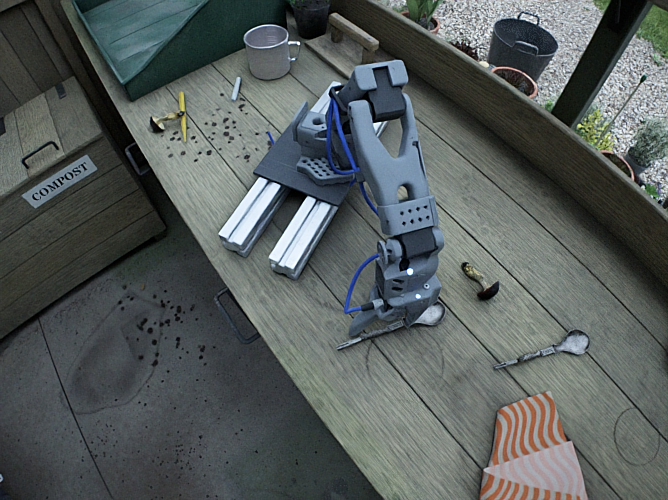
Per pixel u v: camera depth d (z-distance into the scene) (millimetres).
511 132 640
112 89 748
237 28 755
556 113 588
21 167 963
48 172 995
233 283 529
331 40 798
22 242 1085
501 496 378
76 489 1082
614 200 534
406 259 392
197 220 580
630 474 394
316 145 533
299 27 798
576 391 452
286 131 609
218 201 598
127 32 859
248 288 526
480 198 602
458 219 582
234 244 523
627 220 530
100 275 1488
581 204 594
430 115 696
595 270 539
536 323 500
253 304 514
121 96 734
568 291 523
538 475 398
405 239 352
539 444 420
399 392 458
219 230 571
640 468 397
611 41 441
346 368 473
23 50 1067
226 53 785
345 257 550
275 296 520
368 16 760
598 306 510
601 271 538
